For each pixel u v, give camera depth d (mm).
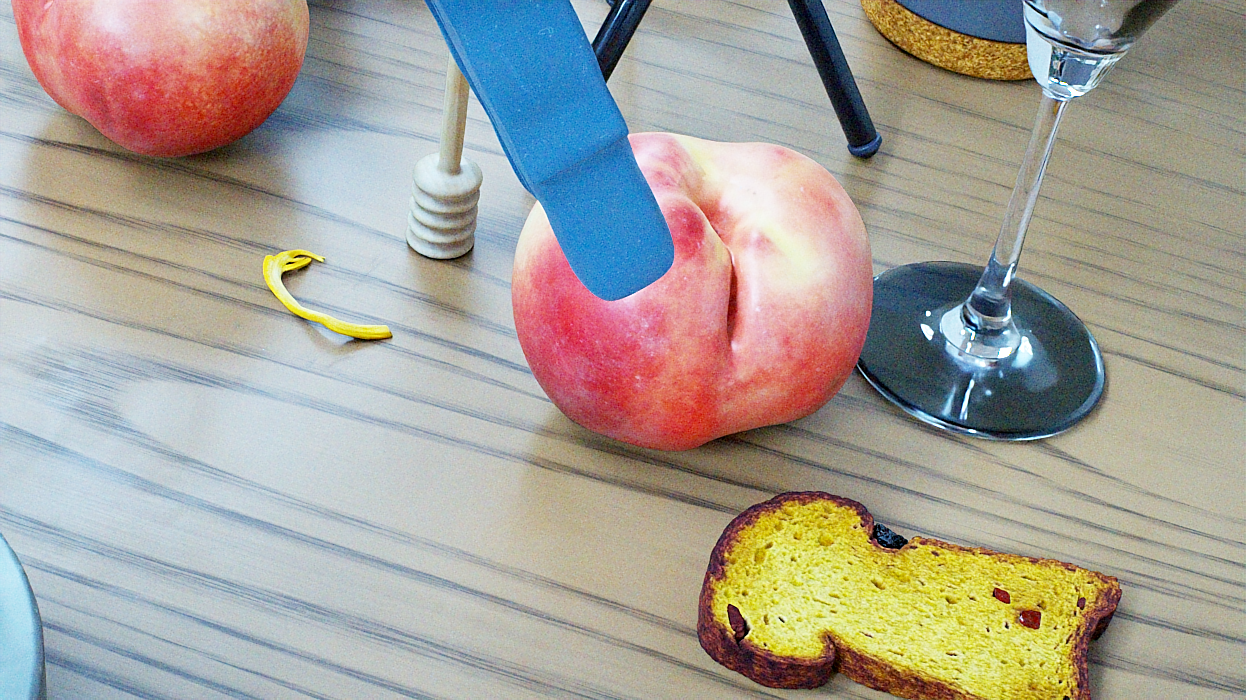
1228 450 633
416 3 750
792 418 580
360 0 747
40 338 594
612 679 533
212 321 610
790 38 769
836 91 701
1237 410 648
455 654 531
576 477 584
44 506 547
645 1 666
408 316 624
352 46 724
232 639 524
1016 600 561
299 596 538
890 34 771
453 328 623
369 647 529
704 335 546
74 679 507
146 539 544
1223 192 738
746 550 560
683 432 566
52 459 560
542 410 602
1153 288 689
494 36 332
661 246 380
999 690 536
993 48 755
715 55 753
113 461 563
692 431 566
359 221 654
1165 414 642
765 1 786
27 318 599
